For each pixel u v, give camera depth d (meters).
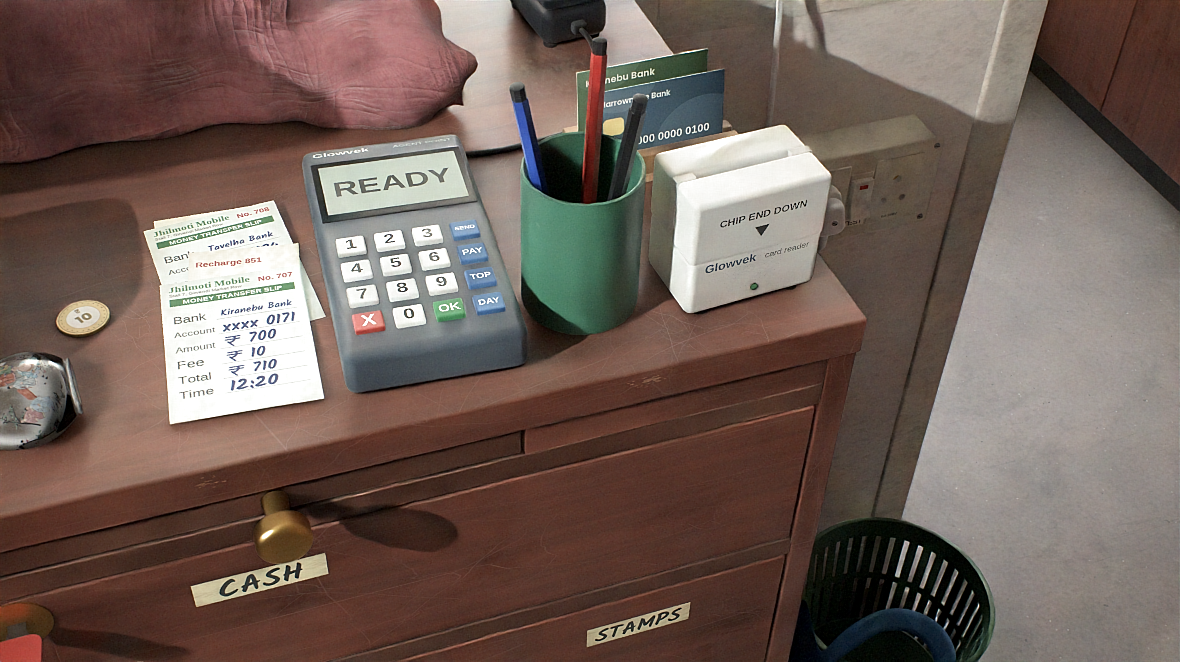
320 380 0.703
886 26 1.188
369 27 0.852
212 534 0.697
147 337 0.727
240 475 0.671
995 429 2.012
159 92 0.847
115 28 0.811
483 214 0.764
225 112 0.863
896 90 1.241
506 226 0.805
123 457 0.665
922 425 1.593
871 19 1.178
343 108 0.864
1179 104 2.289
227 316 0.736
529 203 0.695
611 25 0.975
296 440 0.677
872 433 1.577
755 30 1.144
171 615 0.727
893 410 1.562
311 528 0.721
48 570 0.675
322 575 0.747
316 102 0.866
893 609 1.334
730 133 0.846
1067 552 1.849
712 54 1.145
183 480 0.660
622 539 0.818
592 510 0.790
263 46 0.840
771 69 1.134
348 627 0.785
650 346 0.734
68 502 0.645
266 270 0.762
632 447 0.765
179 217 0.800
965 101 1.280
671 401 0.750
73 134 0.842
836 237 1.275
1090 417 2.035
